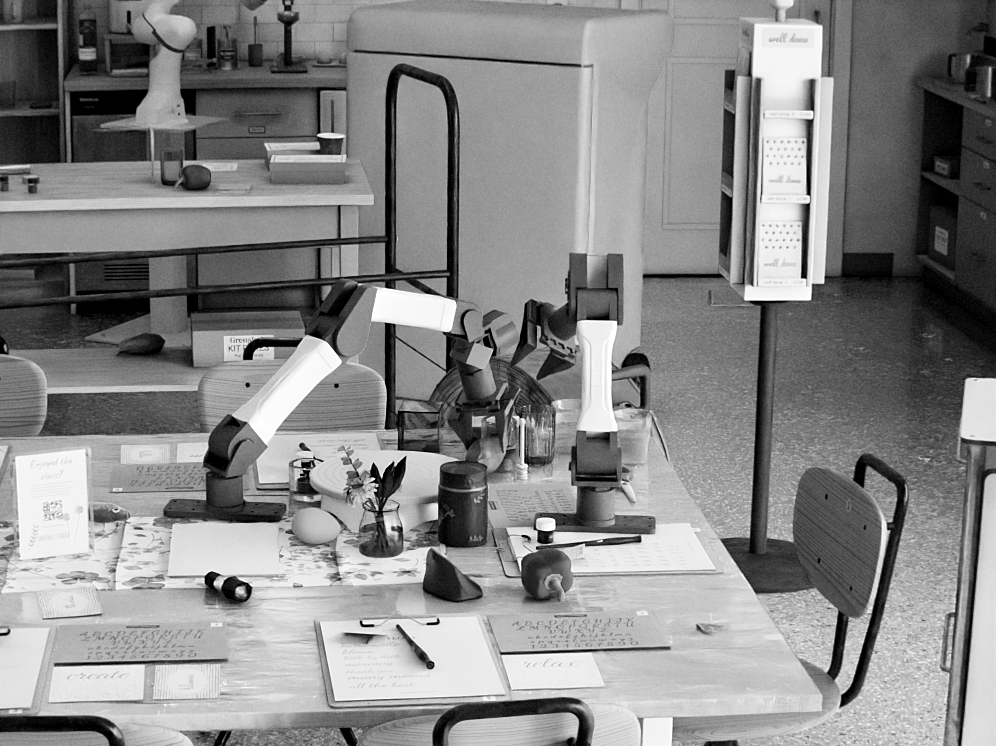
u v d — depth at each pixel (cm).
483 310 701.5
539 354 501.6
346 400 467.5
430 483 379.9
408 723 293.2
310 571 357.7
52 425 721.9
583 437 375.5
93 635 329.5
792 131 554.5
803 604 569.4
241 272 877.4
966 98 869.1
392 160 597.3
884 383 784.6
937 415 744.9
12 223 629.1
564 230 682.1
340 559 363.4
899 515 388.0
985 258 857.1
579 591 350.4
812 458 694.5
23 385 466.2
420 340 714.4
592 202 684.0
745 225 561.8
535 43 671.1
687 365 804.9
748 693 311.2
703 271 954.0
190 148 860.2
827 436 718.5
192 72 868.7
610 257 385.1
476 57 681.5
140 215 632.2
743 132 554.7
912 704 506.7
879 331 861.2
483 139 687.0
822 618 559.8
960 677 406.8
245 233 636.8
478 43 679.7
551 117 674.8
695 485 666.1
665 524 382.7
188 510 382.0
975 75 896.8
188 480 403.6
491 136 685.5
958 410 751.5
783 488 664.2
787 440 713.4
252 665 319.5
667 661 322.6
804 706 311.0
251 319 683.5
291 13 861.0
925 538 620.8
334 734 488.6
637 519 379.8
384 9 696.0
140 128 804.5
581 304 381.7
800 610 565.2
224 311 880.5
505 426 406.8
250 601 344.6
